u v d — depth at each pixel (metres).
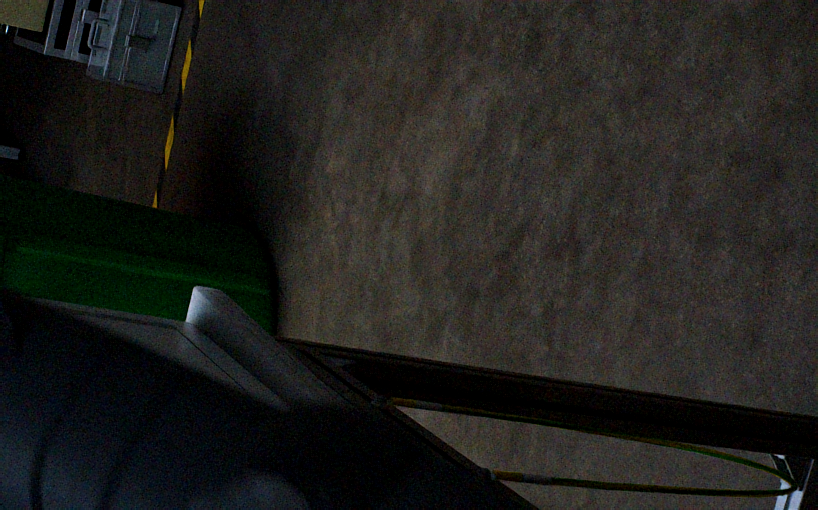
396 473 0.165
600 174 2.356
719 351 2.042
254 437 0.167
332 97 3.276
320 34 3.388
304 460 0.163
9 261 3.078
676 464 2.082
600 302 2.302
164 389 0.175
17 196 3.198
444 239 2.751
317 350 1.458
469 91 2.757
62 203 3.250
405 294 2.847
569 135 2.449
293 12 3.547
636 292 2.227
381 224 2.978
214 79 3.942
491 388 1.539
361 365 1.477
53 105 5.378
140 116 4.448
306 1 3.490
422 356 2.753
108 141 4.695
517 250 2.531
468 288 2.650
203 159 3.916
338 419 0.169
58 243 3.135
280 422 0.169
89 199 3.324
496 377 1.540
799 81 1.984
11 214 3.142
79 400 0.176
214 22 4.017
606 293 2.292
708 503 2.010
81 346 0.181
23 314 0.186
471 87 2.753
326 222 3.200
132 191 4.398
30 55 5.831
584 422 1.591
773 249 1.979
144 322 1.498
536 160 2.524
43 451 0.176
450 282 2.708
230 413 0.172
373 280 2.970
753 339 1.986
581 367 2.318
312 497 0.160
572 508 2.278
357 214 3.078
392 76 3.040
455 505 0.160
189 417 0.172
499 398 1.556
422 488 0.161
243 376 1.367
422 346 2.759
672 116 2.217
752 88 2.067
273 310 3.345
